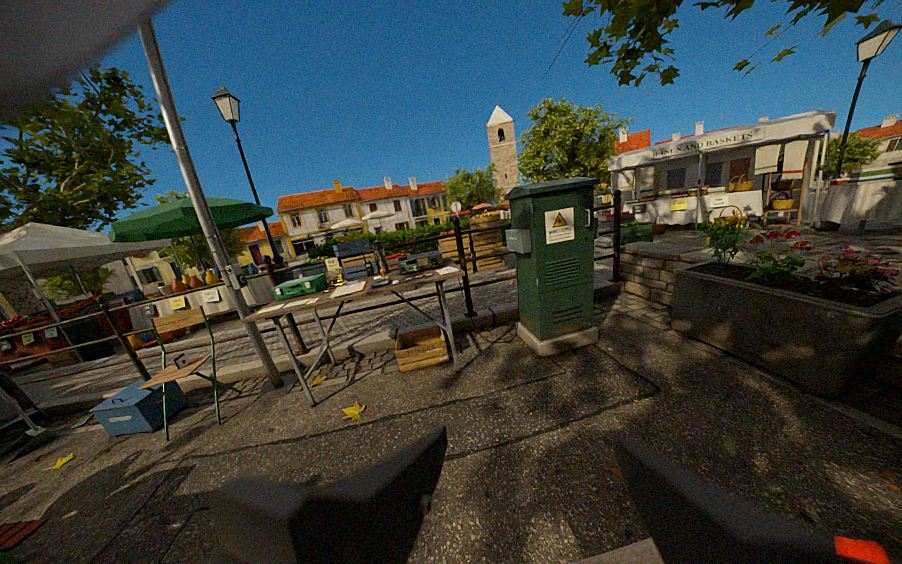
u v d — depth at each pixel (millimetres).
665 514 58
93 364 2906
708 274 1397
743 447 822
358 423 1392
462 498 907
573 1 2019
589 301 1649
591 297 1642
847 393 869
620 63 2366
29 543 845
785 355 999
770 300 1027
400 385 1677
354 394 1663
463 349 1990
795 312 934
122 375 2354
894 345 822
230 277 1583
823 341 847
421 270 1725
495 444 1112
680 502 53
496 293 2823
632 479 75
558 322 1653
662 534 59
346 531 53
